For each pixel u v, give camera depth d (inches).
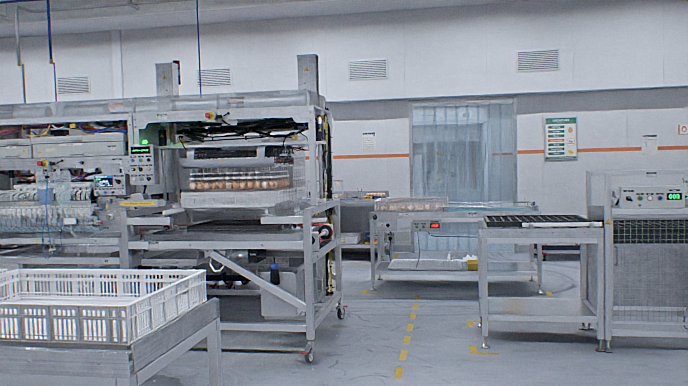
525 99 346.90
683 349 172.94
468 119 474.32
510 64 335.89
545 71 332.81
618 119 338.62
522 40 333.96
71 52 383.30
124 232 178.25
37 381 68.26
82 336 69.64
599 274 171.91
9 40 390.64
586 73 329.07
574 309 182.41
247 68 363.21
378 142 363.64
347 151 367.38
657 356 167.57
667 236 170.06
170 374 163.46
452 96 345.52
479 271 200.40
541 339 185.90
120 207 177.90
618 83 326.47
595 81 328.50
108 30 376.89
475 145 526.94
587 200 193.36
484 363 165.60
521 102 347.40
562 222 174.91
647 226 174.56
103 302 91.83
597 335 173.68
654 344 178.15
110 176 182.78
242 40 362.68
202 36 367.03
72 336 69.87
